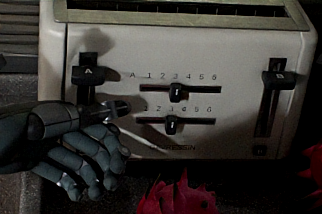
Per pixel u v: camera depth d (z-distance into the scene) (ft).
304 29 2.963
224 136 3.125
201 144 3.132
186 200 2.675
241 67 2.960
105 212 3.051
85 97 2.999
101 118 2.765
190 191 2.731
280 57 2.958
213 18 2.961
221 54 2.918
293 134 3.194
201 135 3.108
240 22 2.956
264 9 3.124
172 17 2.932
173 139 3.101
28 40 3.582
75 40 2.810
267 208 3.175
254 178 3.334
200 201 2.689
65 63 2.856
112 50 2.851
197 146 3.135
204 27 2.900
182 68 2.930
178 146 3.121
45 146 2.787
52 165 2.869
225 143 3.144
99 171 3.149
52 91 2.927
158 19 2.905
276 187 3.297
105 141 2.829
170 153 3.136
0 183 3.205
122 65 2.890
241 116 3.082
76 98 2.939
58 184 2.879
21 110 2.574
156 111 3.019
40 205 2.897
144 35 2.843
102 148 2.868
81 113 2.675
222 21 2.947
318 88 3.326
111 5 3.030
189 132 3.092
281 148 3.196
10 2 3.471
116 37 2.827
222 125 3.094
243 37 2.903
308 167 3.442
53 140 2.797
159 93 2.976
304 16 3.078
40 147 2.764
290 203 3.217
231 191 3.243
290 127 3.151
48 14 2.867
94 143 2.866
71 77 2.793
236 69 2.962
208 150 3.152
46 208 3.023
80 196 2.773
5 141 2.502
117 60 2.876
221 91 3.007
